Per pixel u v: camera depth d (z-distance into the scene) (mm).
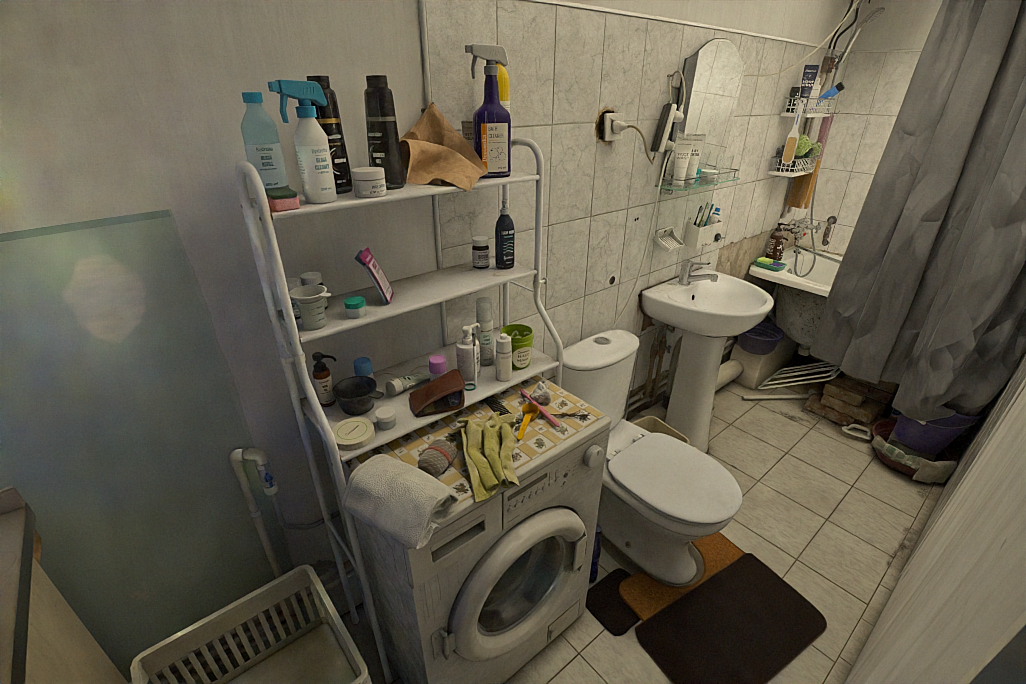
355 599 1642
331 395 1170
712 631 1560
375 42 1026
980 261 1772
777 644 1522
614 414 1848
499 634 1250
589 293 1825
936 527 1505
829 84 2494
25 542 846
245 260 1025
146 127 835
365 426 1082
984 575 583
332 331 1003
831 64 2290
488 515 1028
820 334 2400
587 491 1289
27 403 867
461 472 1047
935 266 1965
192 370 1036
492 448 1080
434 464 1009
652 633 1558
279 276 892
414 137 1125
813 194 2701
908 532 1912
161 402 1019
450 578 1032
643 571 1775
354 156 1090
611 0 1387
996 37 1583
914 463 2103
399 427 1108
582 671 1465
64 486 955
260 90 926
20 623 717
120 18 760
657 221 1938
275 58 921
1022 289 1717
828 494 2107
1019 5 1531
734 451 2369
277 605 1391
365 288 1210
